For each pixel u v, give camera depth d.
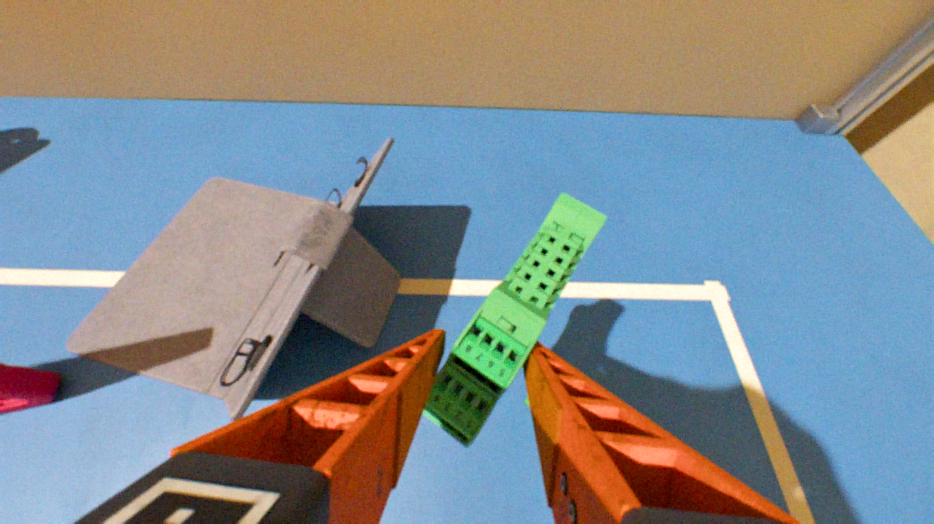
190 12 0.446
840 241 0.459
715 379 0.356
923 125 0.651
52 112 0.534
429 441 0.317
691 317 0.392
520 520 0.288
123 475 0.292
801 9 0.442
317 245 0.238
